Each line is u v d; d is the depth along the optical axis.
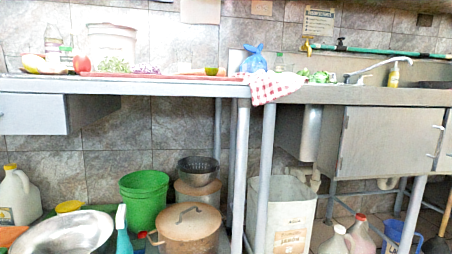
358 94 0.736
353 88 0.728
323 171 0.889
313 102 0.712
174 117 1.267
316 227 1.493
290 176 1.201
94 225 1.007
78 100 0.668
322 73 1.066
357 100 0.740
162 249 0.843
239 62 1.253
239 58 1.248
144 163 1.289
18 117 0.574
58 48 1.011
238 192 0.762
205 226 0.857
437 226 1.539
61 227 0.968
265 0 1.226
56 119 0.592
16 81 0.556
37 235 0.895
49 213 1.163
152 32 1.158
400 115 0.804
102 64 0.639
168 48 1.187
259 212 0.810
